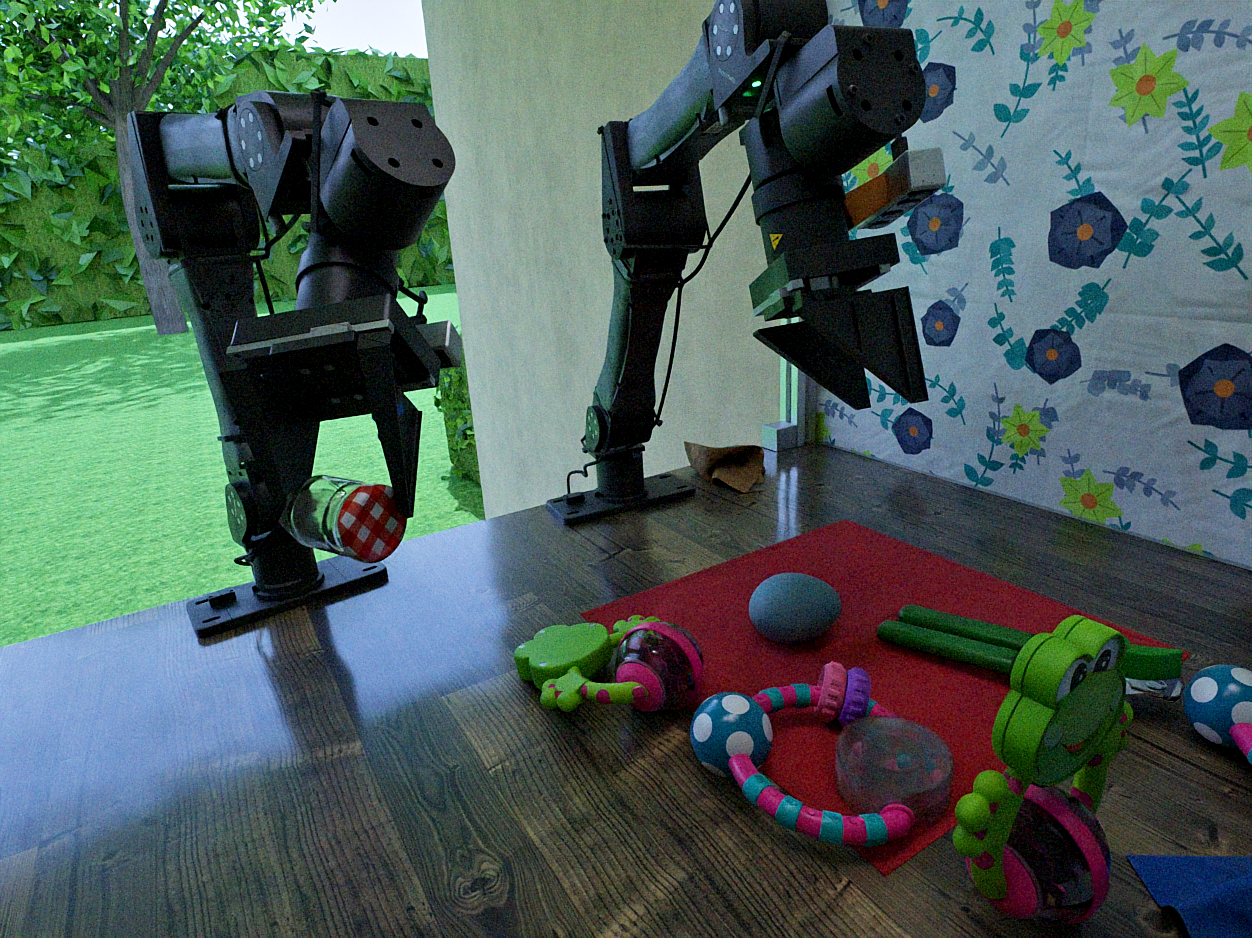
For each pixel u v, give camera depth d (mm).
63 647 678
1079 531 788
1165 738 479
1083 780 374
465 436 3802
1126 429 754
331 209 424
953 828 422
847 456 1075
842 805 444
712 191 1450
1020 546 763
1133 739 481
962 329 892
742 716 455
